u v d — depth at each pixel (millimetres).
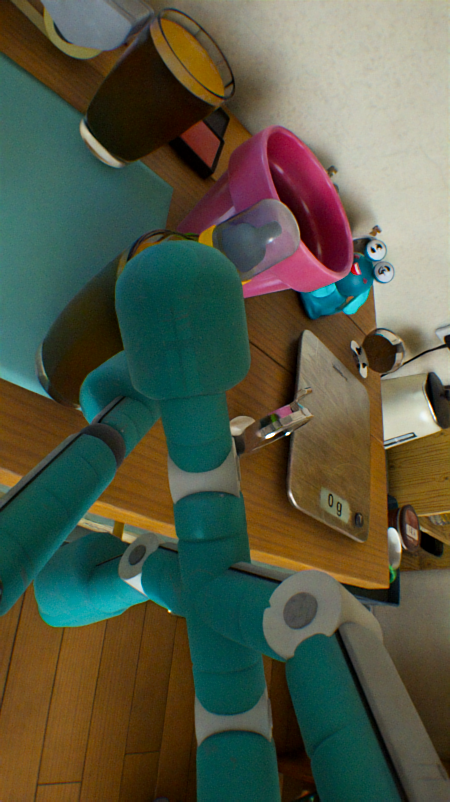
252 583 76
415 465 1143
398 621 1894
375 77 538
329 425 521
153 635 1306
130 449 113
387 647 1873
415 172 656
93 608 109
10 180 300
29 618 1051
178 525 87
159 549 101
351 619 62
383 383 921
